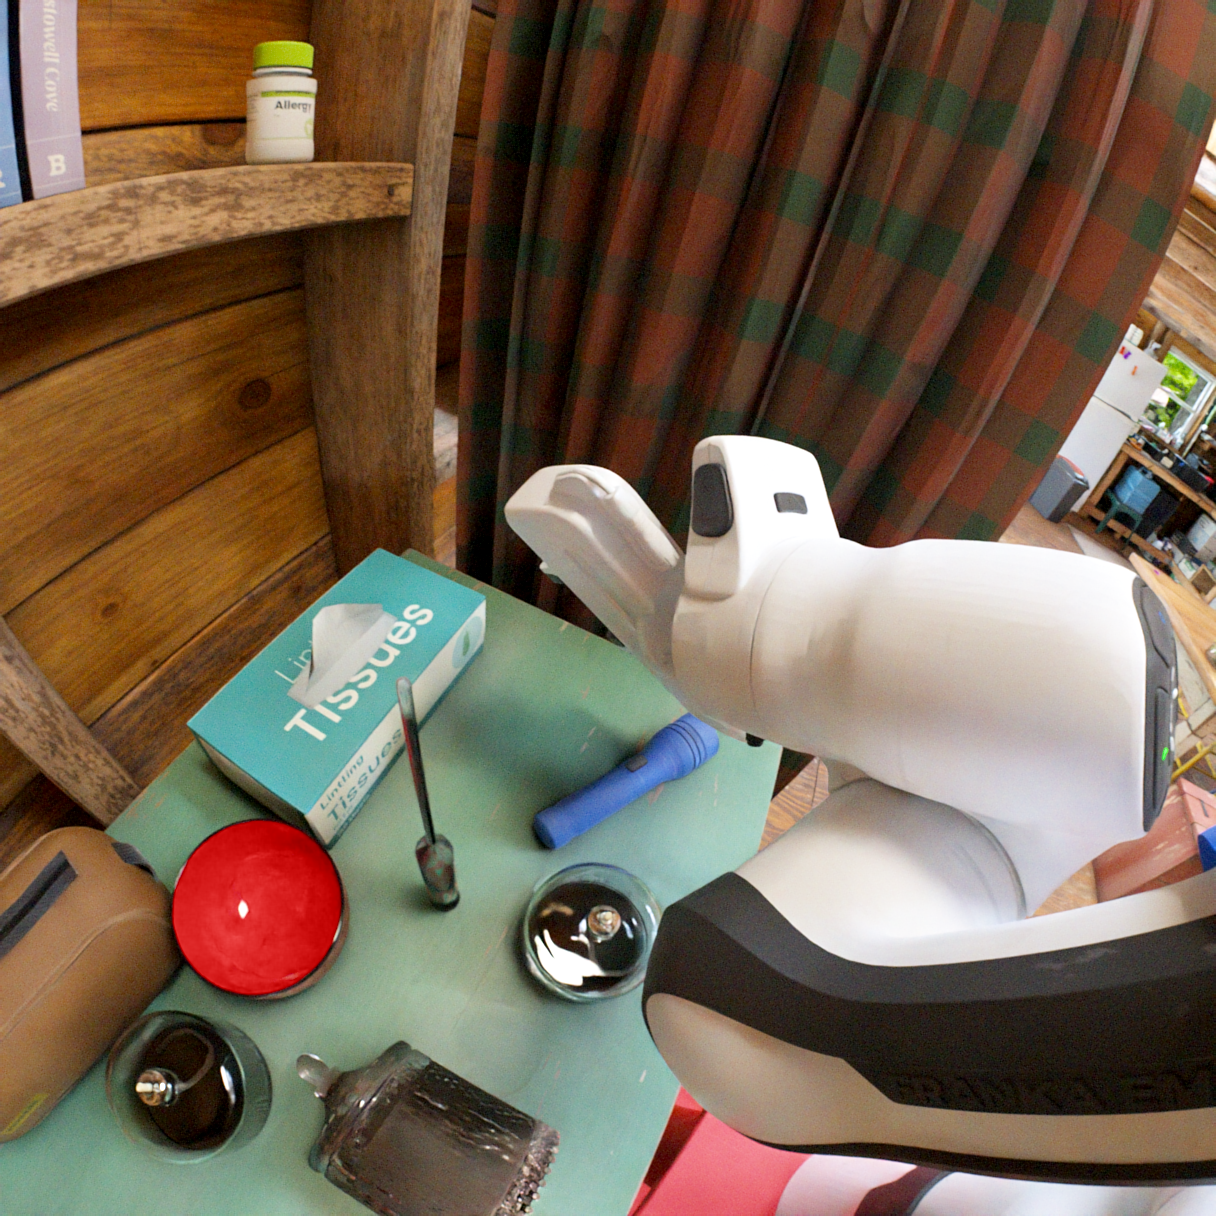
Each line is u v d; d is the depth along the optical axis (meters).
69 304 0.242
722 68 0.231
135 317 0.298
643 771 0.397
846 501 0.397
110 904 0.182
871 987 0.086
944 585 0.132
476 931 0.316
